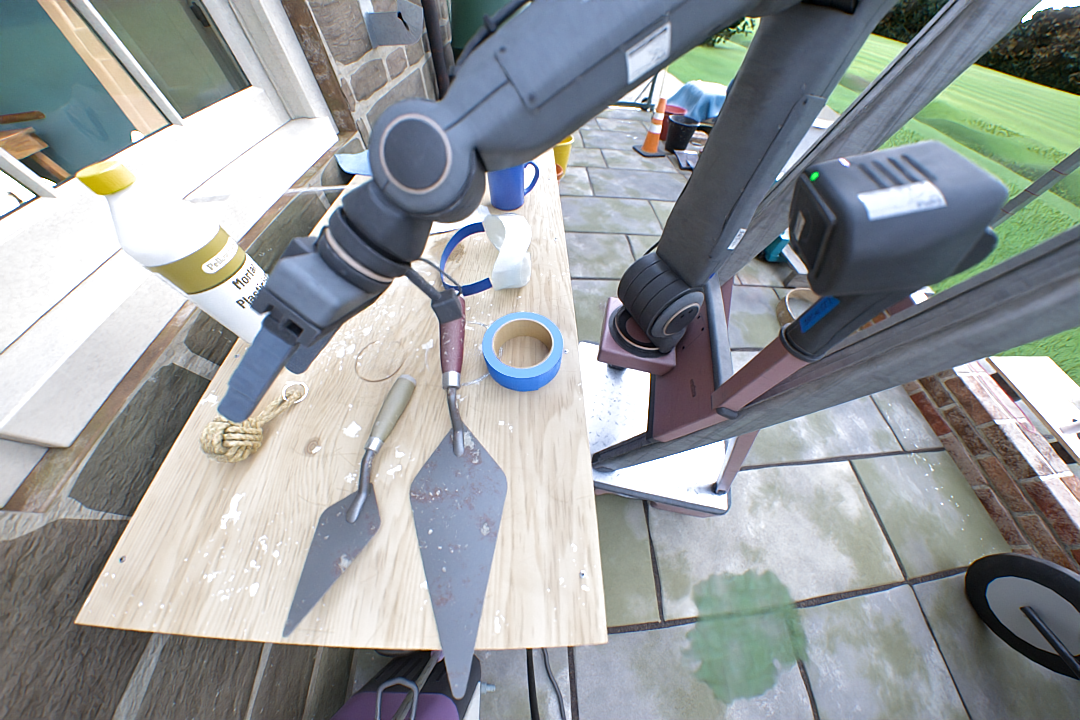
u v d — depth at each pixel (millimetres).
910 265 142
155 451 318
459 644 228
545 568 265
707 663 729
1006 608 692
